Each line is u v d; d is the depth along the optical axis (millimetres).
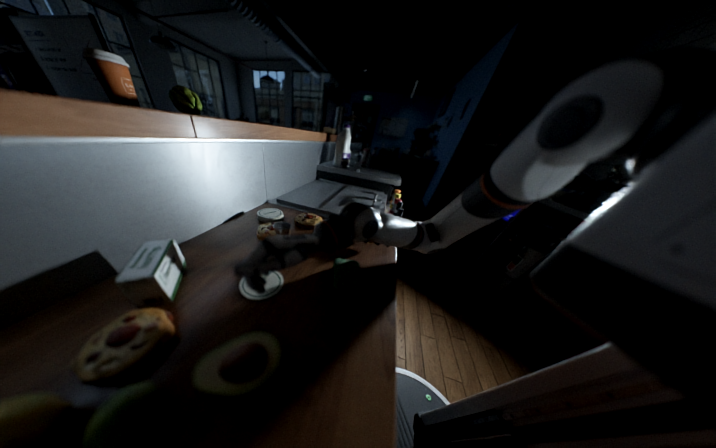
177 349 238
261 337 227
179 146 369
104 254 307
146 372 212
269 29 3130
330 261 448
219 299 315
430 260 1969
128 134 276
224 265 391
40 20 1620
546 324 1155
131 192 317
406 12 2058
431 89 4596
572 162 179
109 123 254
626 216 130
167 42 3443
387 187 1058
